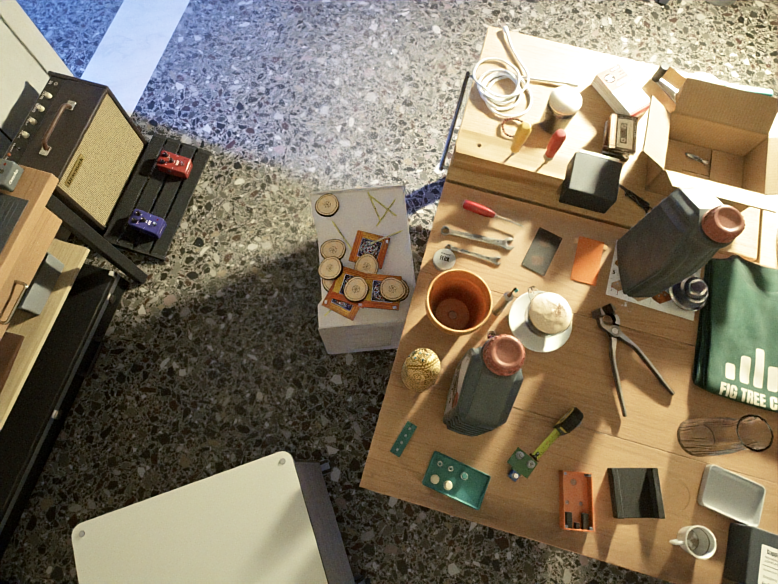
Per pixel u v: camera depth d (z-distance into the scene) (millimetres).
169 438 1941
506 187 1426
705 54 2514
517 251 1348
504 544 1848
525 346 1252
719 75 2477
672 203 1104
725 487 1177
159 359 2030
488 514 1156
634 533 1148
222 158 2304
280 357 2039
